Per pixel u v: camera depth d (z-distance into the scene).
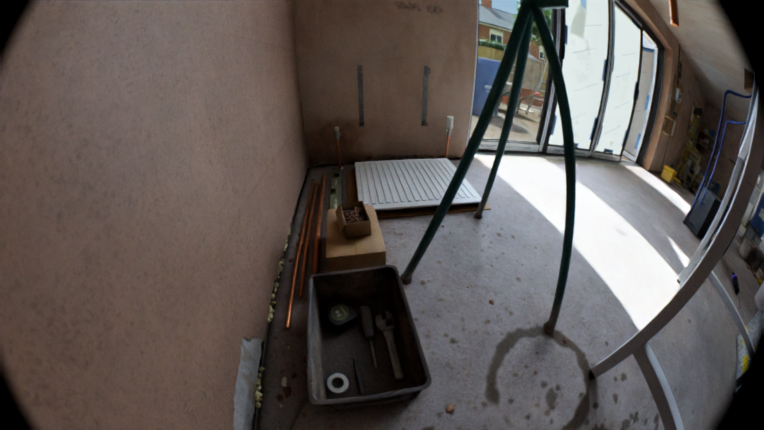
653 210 1.025
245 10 0.420
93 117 0.106
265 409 0.397
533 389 0.399
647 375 0.175
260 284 0.579
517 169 1.488
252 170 0.590
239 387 0.348
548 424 0.304
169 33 0.192
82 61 0.063
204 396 0.234
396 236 0.934
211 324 0.323
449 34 1.080
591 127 1.670
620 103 1.478
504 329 0.568
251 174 0.583
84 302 0.090
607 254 0.745
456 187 0.547
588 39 1.117
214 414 0.235
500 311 0.621
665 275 0.533
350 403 0.359
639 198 1.184
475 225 0.977
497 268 0.767
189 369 0.228
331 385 0.455
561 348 0.473
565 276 0.464
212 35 0.312
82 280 0.094
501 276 0.735
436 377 0.480
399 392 0.352
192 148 0.317
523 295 0.657
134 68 0.149
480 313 0.625
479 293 0.687
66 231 0.081
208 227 0.367
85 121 0.095
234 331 0.396
